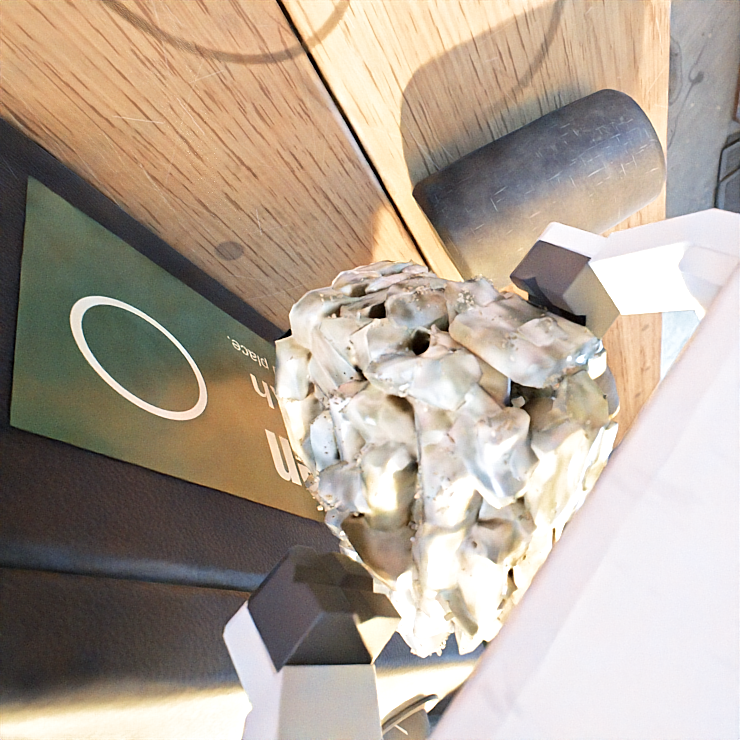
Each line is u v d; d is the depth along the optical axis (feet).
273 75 0.533
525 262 0.324
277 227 0.642
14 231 0.364
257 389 0.551
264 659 0.240
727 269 0.253
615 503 0.186
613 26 0.725
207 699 0.286
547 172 0.642
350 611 0.257
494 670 0.172
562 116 0.676
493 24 0.627
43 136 0.463
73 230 0.425
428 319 0.319
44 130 0.460
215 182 0.568
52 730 0.219
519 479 0.256
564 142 0.653
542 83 0.721
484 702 0.167
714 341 0.207
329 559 0.298
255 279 0.671
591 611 0.168
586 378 0.307
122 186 0.522
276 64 0.528
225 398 0.482
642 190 0.711
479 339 0.279
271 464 0.485
